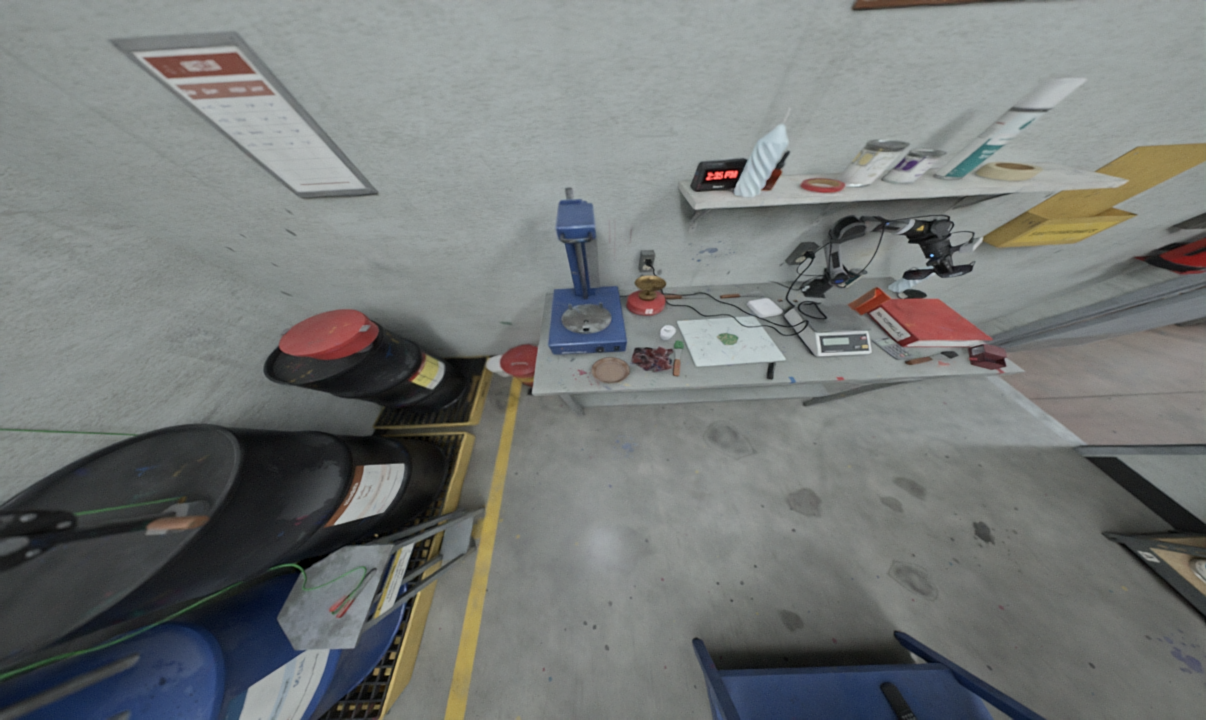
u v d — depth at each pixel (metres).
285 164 0.635
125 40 0.441
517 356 1.542
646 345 0.952
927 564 1.124
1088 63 0.527
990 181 0.632
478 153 0.638
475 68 0.499
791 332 0.967
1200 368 1.702
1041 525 1.197
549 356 0.934
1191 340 1.853
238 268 0.972
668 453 1.473
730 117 0.589
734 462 1.428
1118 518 1.203
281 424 1.104
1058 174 0.645
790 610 1.048
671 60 0.499
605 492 1.355
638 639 1.012
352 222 0.806
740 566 1.142
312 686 0.686
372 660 0.872
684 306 1.087
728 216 0.840
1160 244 1.050
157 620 0.773
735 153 0.661
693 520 1.260
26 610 0.461
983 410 1.570
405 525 1.284
